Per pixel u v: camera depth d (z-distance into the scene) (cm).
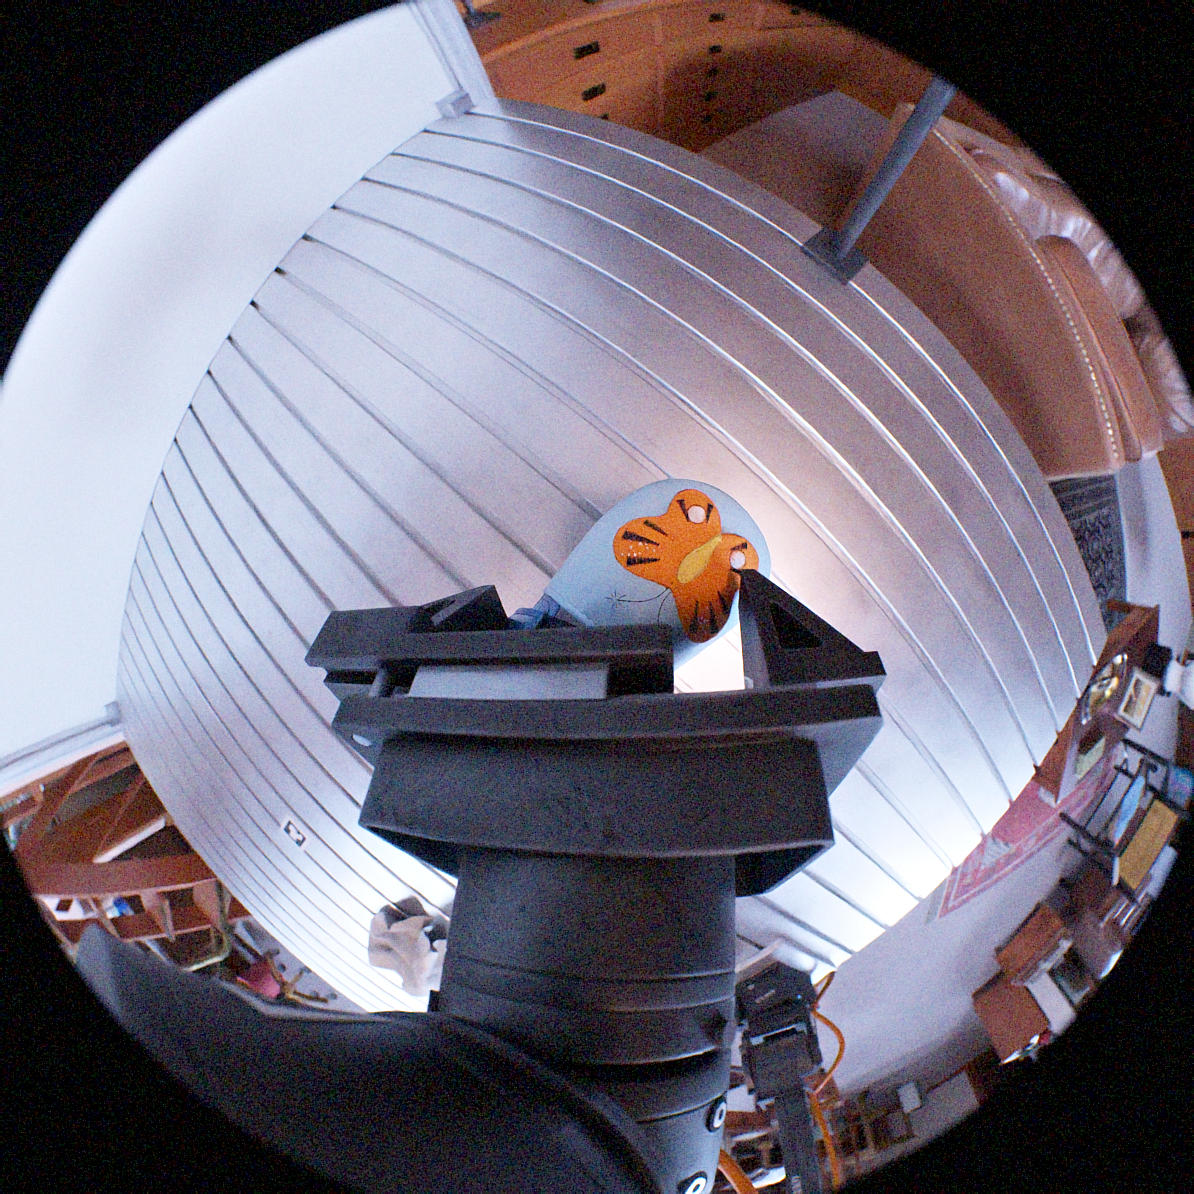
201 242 21.4
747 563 14.0
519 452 37.1
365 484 39.0
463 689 8.1
